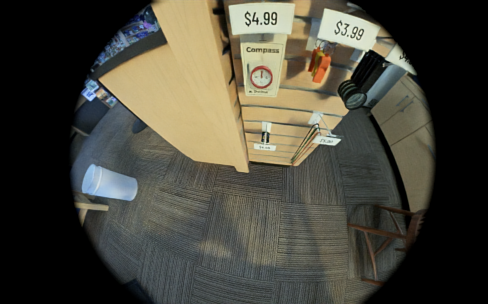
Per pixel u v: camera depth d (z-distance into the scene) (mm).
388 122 862
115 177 679
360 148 966
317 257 591
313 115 332
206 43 149
